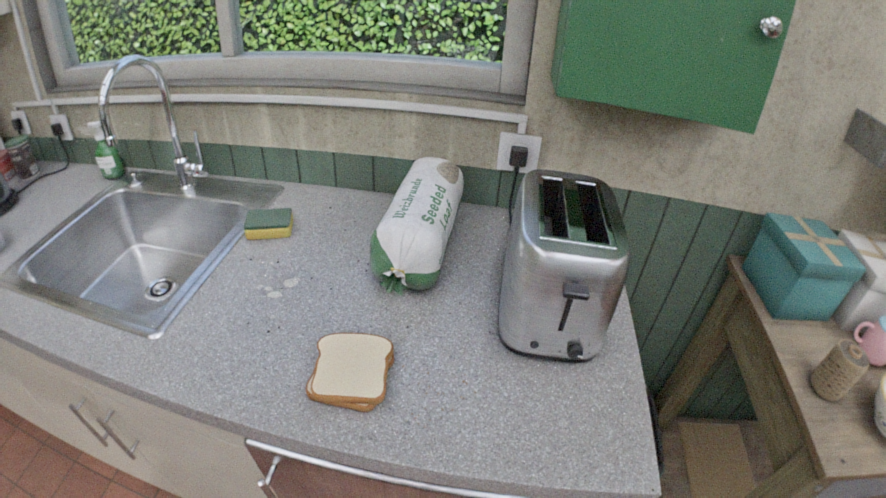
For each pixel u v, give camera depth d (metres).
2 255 0.740
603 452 0.511
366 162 0.967
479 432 0.535
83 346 0.580
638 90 0.629
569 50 0.615
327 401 0.544
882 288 0.643
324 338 0.615
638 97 0.636
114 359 0.570
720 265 0.961
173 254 1.049
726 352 1.126
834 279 0.676
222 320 0.660
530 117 0.843
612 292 0.544
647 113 0.790
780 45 0.530
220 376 0.573
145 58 0.754
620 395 0.584
